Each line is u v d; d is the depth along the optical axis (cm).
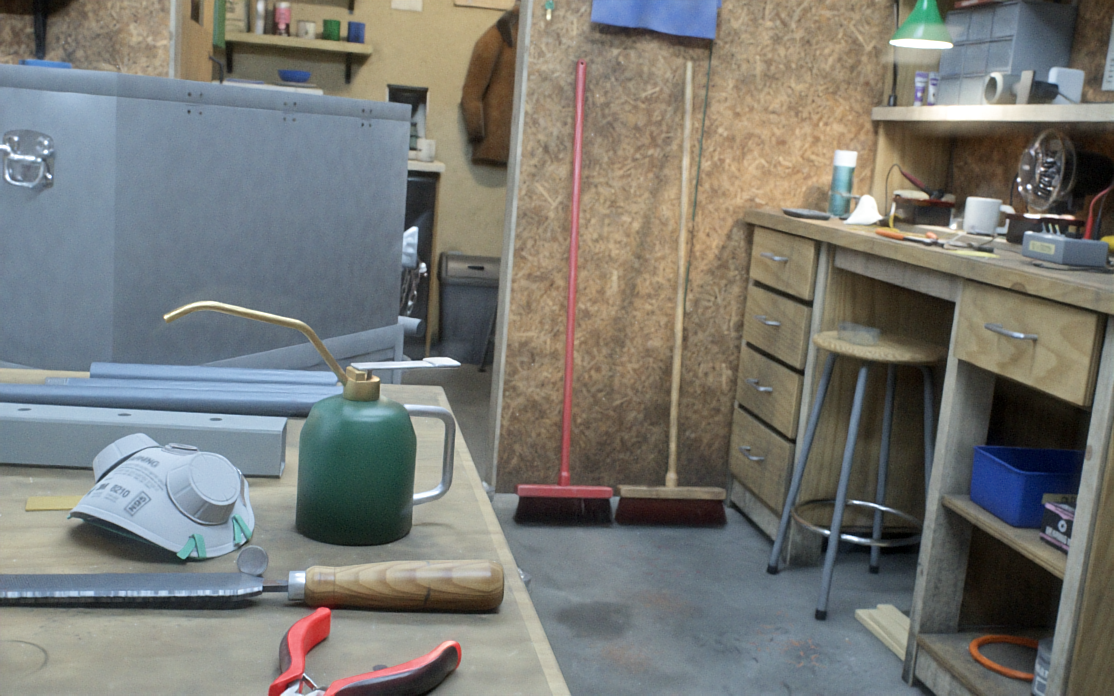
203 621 61.7
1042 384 202.4
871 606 288.0
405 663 55.5
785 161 348.6
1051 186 281.4
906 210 294.6
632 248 345.2
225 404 102.7
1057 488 218.2
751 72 341.6
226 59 530.5
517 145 333.4
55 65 294.0
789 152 348.3
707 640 260.0
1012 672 225.0
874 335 293.4
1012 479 219.2
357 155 168.8
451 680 57.5
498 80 547.4
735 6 337.1
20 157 132.6
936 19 286.7
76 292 132.5
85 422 84.3
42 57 306.4
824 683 243.6
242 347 151.8
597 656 247.3
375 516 74.3
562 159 336.5
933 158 351.5
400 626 63.2
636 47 334.2
